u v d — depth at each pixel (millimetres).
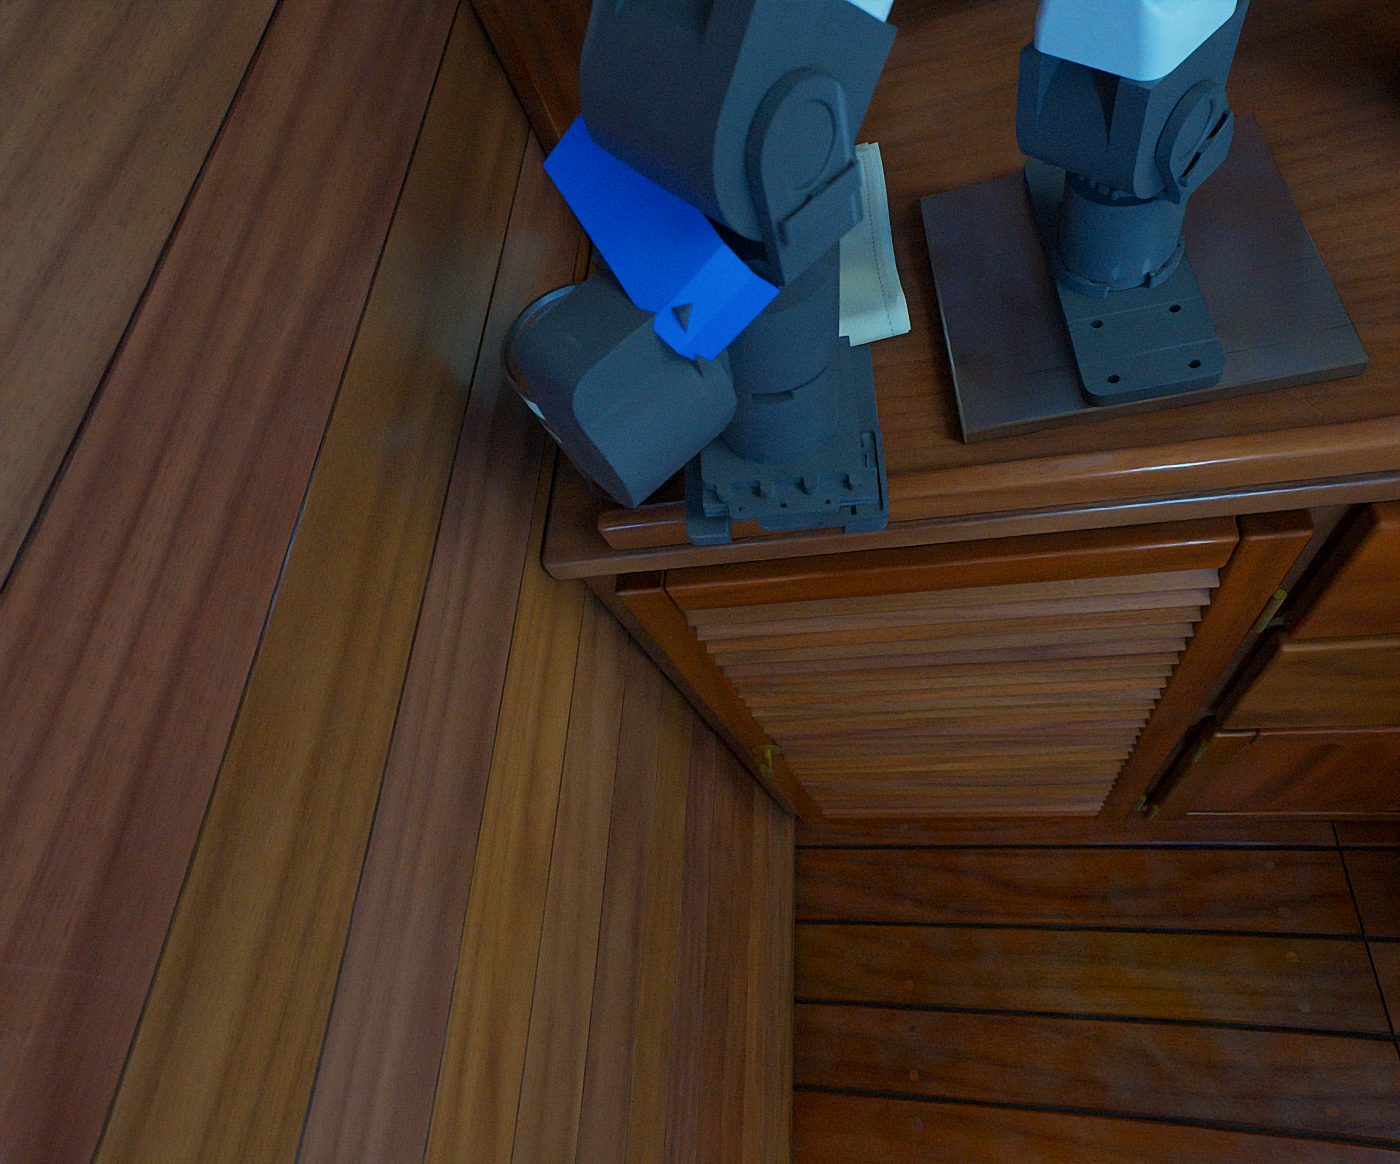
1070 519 458
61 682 249
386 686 392
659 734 745
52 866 243
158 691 279
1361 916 1050
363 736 374
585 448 299
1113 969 1101
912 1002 1153
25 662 240
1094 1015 1090
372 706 381
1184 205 439
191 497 297
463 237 488
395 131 432
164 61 302
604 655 640
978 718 772
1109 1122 1034
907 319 530
